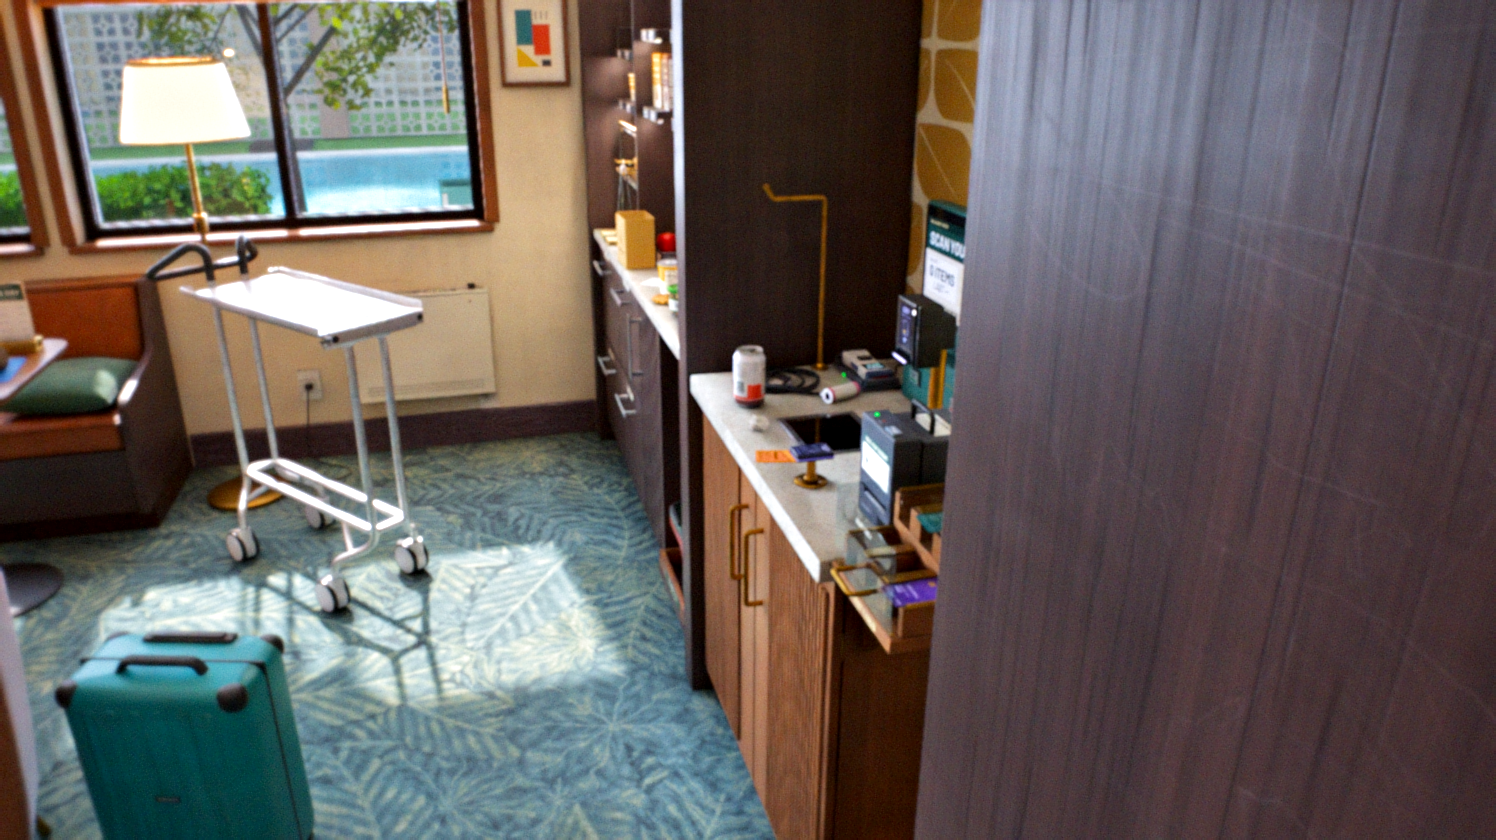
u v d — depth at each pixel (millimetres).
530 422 4376
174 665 1879
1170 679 162
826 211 2266
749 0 2143
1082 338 178
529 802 2324
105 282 3642
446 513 3709
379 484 3941
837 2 2192
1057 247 183
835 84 2253
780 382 2306
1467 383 107
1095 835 187
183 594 3164
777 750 1978
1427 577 114
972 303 217
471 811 2295
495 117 3926
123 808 1926
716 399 2201
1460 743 111
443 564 3358
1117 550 174
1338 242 122
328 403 4140
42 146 3542
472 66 3932
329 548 3455
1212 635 152
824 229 2279
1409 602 117
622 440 3918
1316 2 122
